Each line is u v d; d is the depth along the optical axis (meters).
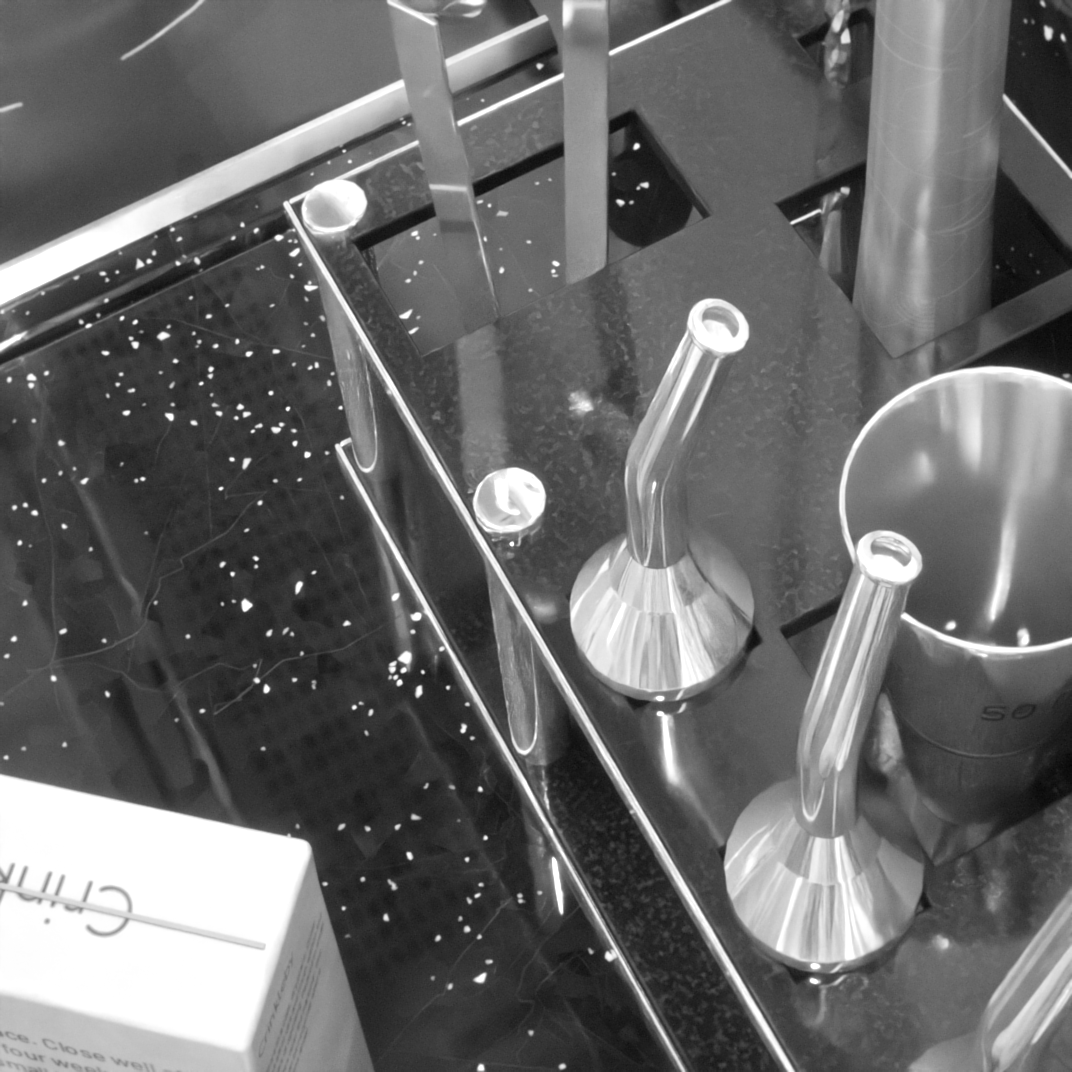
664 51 0.413
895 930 0.313
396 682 0.424
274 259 0.483
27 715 0.426
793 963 0.313
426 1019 0.387
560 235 0.480
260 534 0.445
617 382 0.372
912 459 0.325
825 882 0.308
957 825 0.353
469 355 0.378
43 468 0.458
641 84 0.409
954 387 0.320
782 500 0.357
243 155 0.493
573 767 0.407
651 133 0.402
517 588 0.352
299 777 0.415
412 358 0.379
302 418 0.459
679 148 0.399
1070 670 0.304
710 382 0.301
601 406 0.370
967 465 0.330
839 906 0.309
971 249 0.375
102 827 0.325
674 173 0.399
